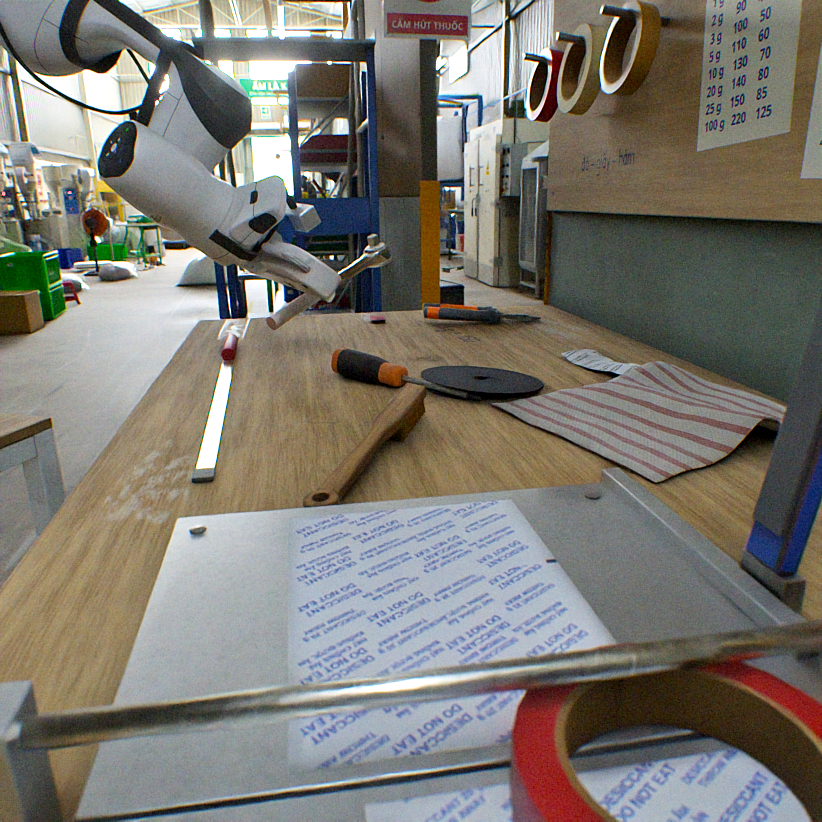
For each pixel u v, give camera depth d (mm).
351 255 3650
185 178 758
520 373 780
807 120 594
